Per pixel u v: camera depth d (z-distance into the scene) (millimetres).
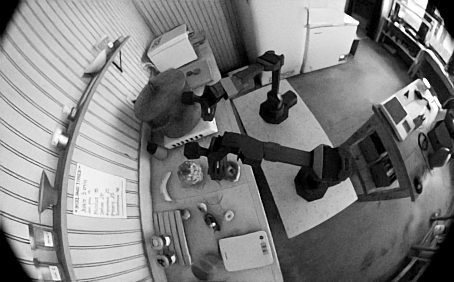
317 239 964
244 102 1015
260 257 433
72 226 220
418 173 287
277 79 649
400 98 519
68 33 298
